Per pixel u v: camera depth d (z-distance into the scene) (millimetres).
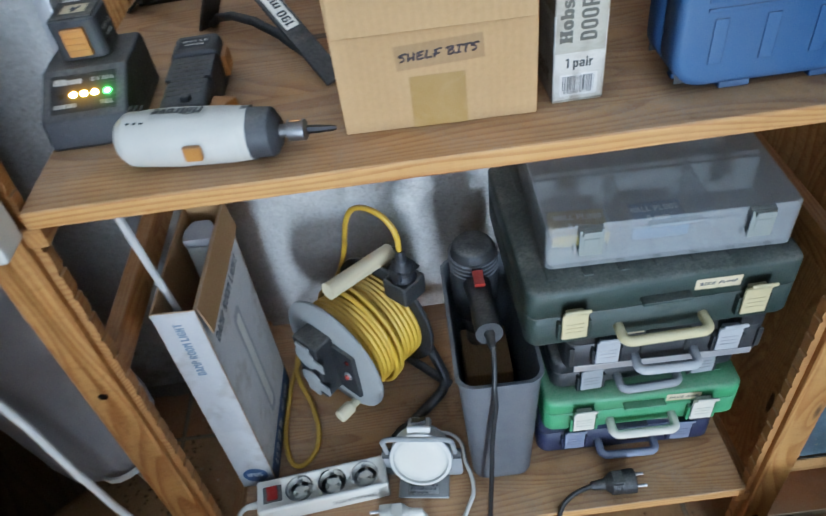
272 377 1167
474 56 573
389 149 596
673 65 589
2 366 940
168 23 845
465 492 1085
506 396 927
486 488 1086
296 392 1262
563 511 1046
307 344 1062
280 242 1316
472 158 583
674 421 996
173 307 894
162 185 593
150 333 1457
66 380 999
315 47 695
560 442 1094
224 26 821
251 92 696
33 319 669
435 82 587
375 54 567
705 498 1050
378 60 571
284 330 1376
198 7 871
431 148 591
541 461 1110
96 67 647
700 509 1241
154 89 714
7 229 572
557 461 1107
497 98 601
